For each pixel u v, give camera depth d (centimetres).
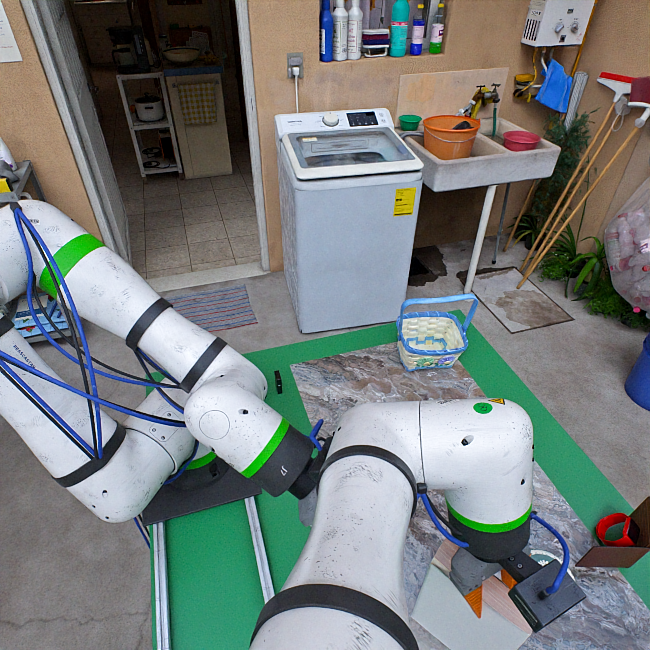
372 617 30.3
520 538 55.1
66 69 224.4
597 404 225.6
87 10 741.5
